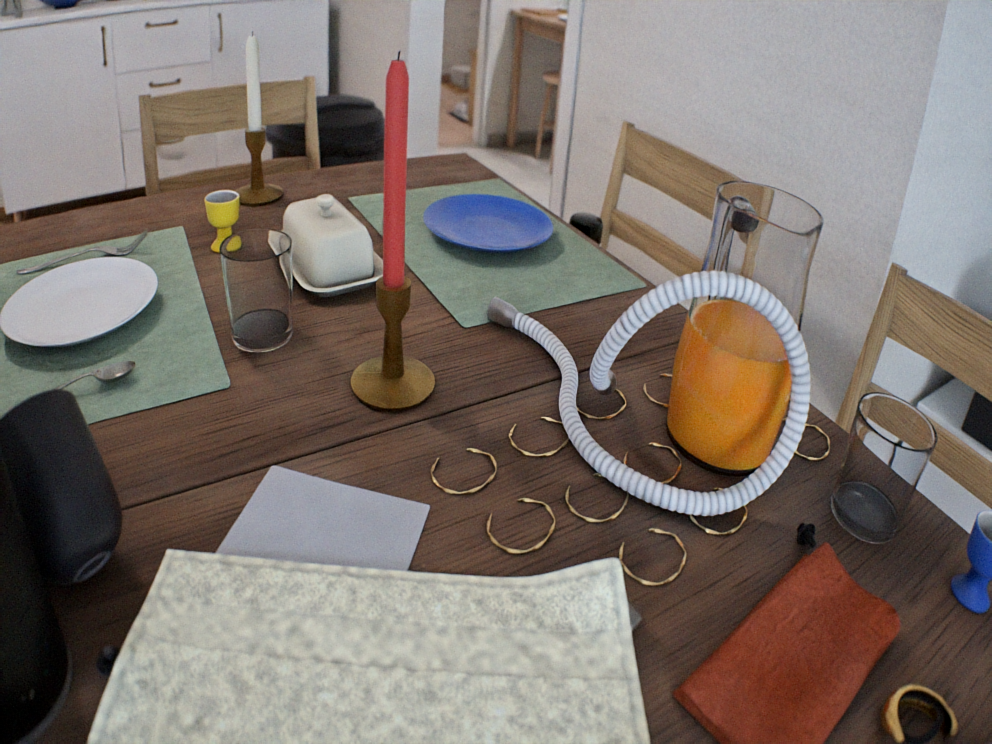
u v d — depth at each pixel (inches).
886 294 34.53
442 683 16.68
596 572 18.74
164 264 33.31
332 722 15.41
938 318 32.71
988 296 57.34
